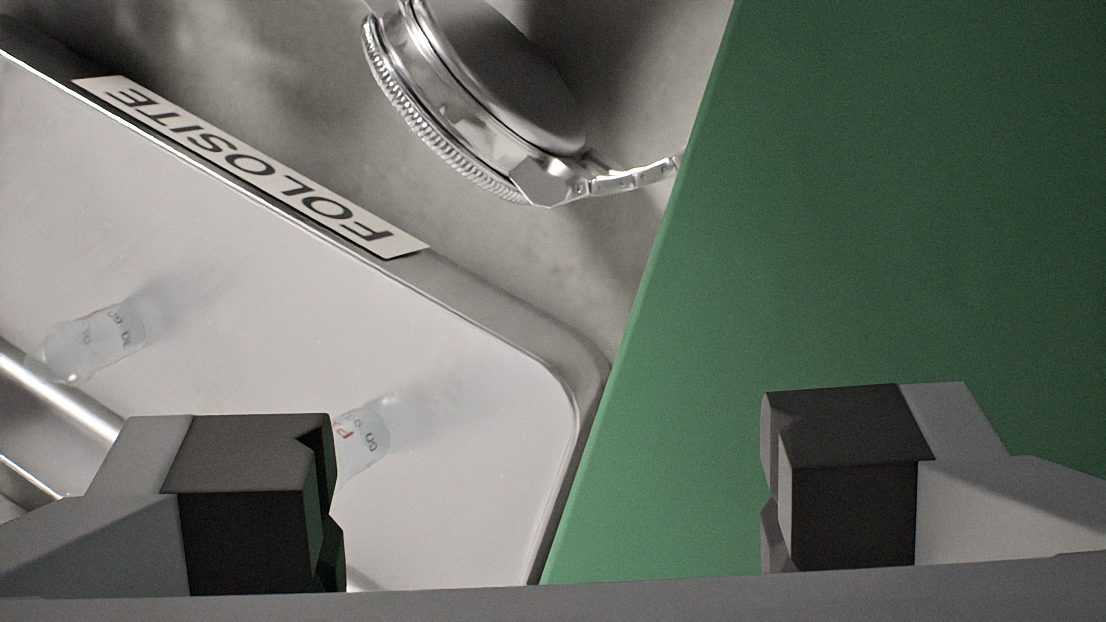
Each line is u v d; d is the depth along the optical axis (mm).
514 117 315
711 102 207
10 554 106
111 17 409
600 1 347
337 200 381
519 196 325
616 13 346
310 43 383
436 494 400
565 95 343
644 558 230
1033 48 187
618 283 363
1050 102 188
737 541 223
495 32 337
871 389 129
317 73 385
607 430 227
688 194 212
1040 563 83
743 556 223
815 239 206
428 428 395
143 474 119
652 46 344
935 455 117
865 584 81
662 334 219
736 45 204
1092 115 186
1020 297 196
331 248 394
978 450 117
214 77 399
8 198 441
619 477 229
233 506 117
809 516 117
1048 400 197
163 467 120
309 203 373
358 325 397
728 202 210
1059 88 187
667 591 82
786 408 126
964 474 113
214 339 419
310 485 120
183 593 117
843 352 208
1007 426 201
